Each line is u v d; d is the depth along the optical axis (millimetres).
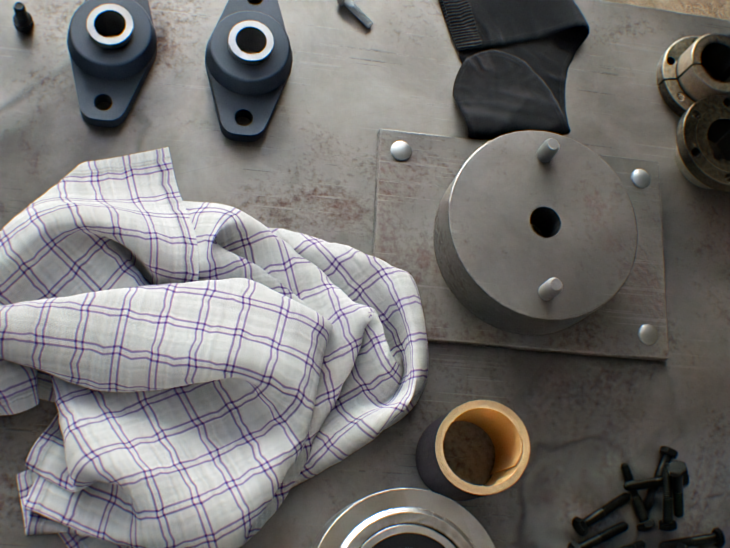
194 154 627
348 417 585
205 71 645
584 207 608
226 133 628
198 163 625
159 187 613
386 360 587
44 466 542
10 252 554
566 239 600
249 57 619
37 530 536
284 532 567
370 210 636
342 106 654
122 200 600
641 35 713
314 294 599
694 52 675
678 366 640
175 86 638
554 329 612
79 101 612
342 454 571
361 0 681
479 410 566
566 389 622
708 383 640
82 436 529
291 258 601
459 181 599
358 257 601
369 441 573
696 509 613
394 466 589
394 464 590
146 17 622
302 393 547
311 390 552
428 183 639
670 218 671
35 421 562
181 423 555
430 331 610
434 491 585
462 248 586
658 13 721
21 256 555
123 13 613
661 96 700
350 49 668
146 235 569
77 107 623
